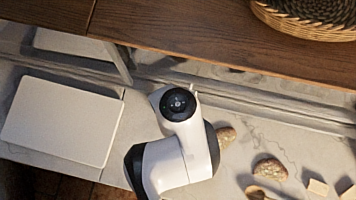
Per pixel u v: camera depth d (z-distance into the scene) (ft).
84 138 3.840
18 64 4.103
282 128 3.814
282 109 3.837
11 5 2.760
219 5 2.677
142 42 2.645
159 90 3.150
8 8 2.756
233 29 2.632
